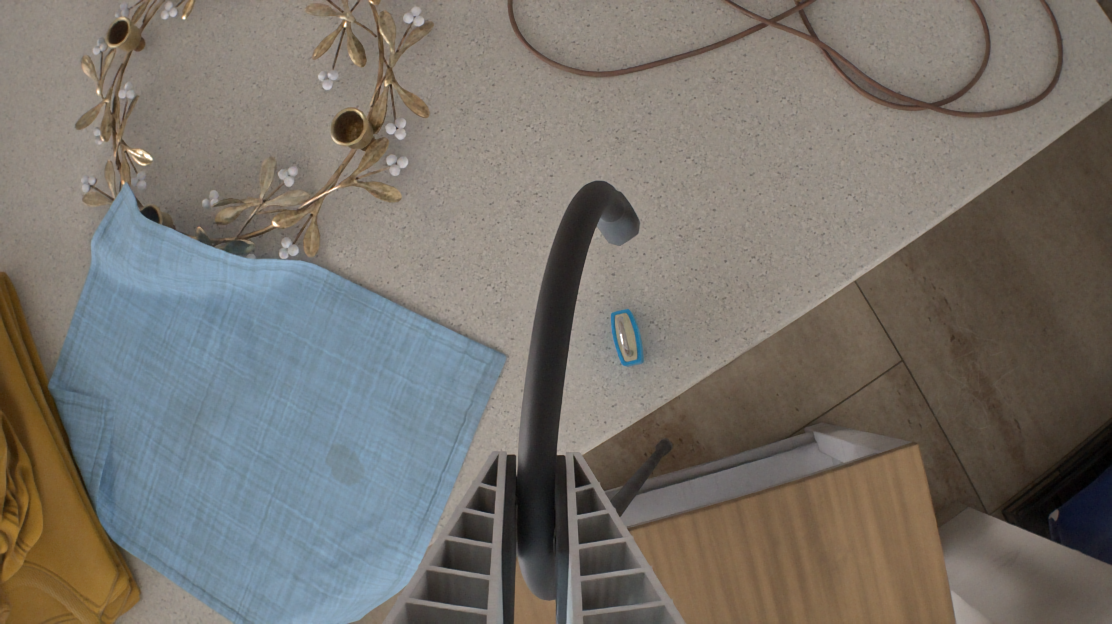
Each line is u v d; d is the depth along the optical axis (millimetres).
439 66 676
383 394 658
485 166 662
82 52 739
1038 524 1250
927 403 1314
